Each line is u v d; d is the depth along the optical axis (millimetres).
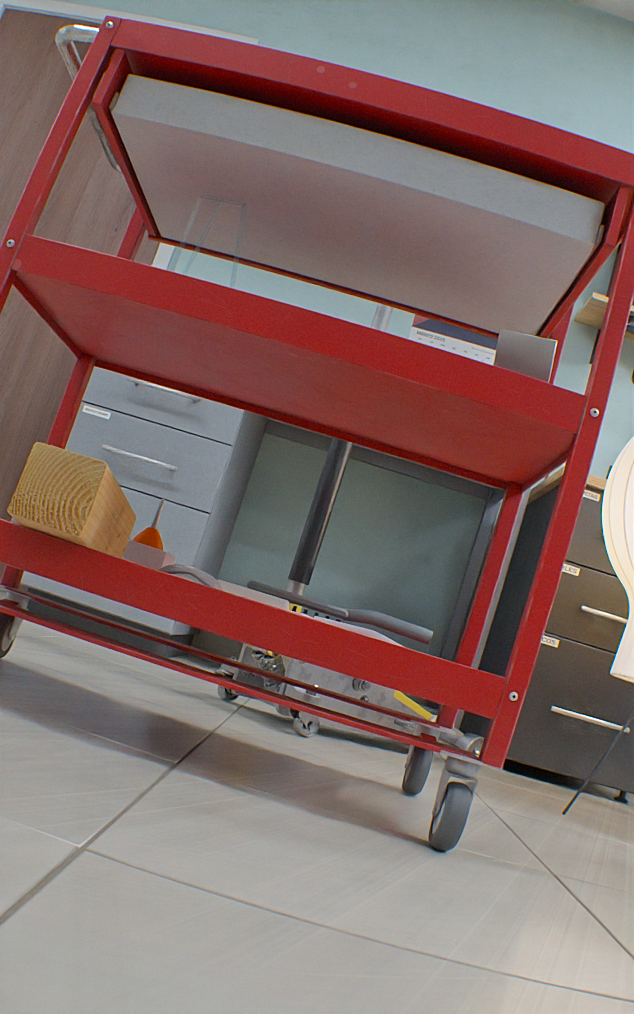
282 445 3098
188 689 1961
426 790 1521
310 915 657
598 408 1074
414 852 992
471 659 1466
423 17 3266
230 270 3162
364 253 1388
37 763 859
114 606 2457
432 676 1045
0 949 430
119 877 611
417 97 1119
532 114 3218
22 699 1173
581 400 1076
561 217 1128
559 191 1132
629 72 3237
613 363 1079
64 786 809
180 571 1173
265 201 1306
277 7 3275
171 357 1376
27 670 1447
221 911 608
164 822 799
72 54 1199
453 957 645
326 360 1149
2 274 1098
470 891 875
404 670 1046
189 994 453
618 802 2262
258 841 838
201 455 2496
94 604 2458
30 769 826
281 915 638
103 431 2506
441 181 1134
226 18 3272
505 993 590
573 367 3117
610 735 2257
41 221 3193
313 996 500
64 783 819
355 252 1395
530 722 2263
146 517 2481
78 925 499
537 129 1113
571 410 1075
